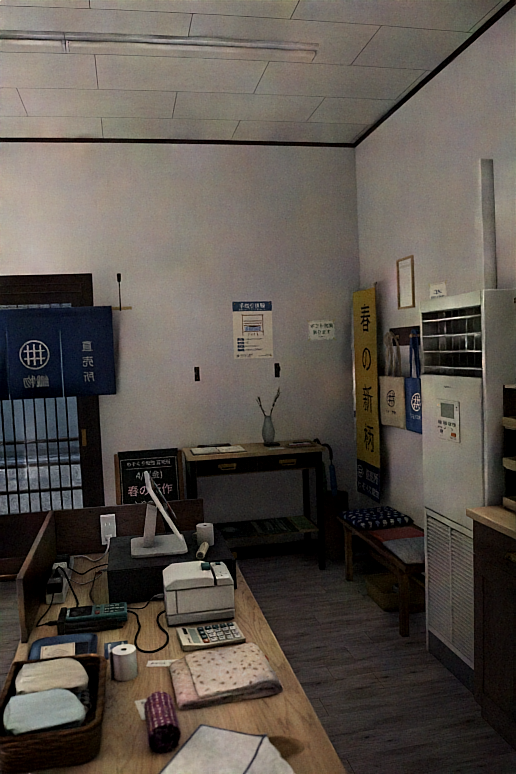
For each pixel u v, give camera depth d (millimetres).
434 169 3702
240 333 4826
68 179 4530
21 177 4466
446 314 3094
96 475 4658
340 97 3981
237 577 1935
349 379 5015
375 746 2513
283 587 4290
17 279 4483
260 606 3984
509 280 3039
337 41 3227
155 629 1586
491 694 2537
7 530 4636
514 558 2299
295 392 4935
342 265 4957
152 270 4678
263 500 4928
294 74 3613
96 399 4631
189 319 4749
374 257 4673
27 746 1026
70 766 1051
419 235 3943
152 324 4698
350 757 2451
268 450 4477
